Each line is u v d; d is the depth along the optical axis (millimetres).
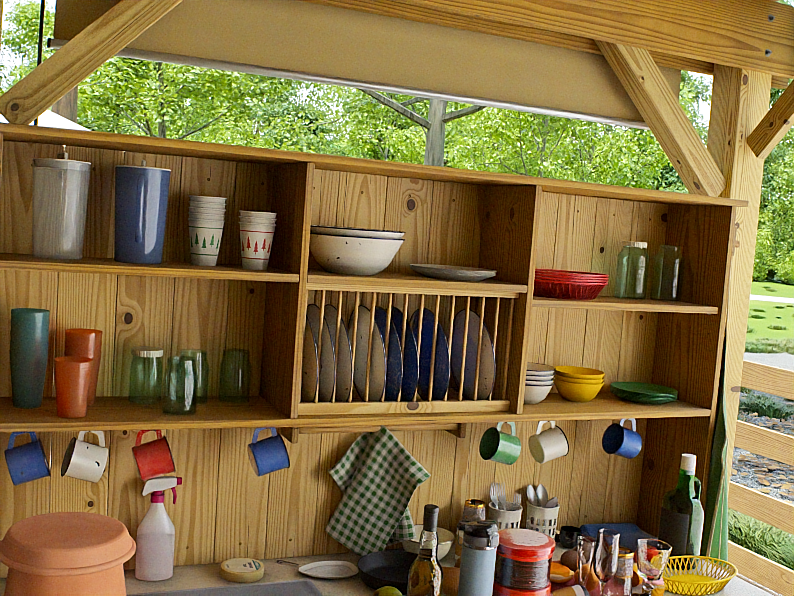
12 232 2105
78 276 2176
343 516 2458
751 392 11786
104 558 1756
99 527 1854
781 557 5264
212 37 2488
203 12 2471
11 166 2089
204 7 2470
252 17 2527
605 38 2745
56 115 6540
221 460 2368
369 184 2456
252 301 2358
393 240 2230
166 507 2321
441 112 15512
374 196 2466
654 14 2807
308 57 2604
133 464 2276
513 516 2617
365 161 2124
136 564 2242
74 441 2043
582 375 2595
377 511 2456
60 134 1846
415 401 2324
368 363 2260
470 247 2602
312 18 2597
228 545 2399
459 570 2246
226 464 2375
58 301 2163
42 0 2480
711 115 3150
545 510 2665
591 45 2935
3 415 1949
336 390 2275
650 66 2899
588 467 2854
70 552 1721
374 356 2260
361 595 2259
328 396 2234
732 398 3156
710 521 2682
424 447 2608
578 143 24279
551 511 2669
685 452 2765
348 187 2433
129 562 2296
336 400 2308
